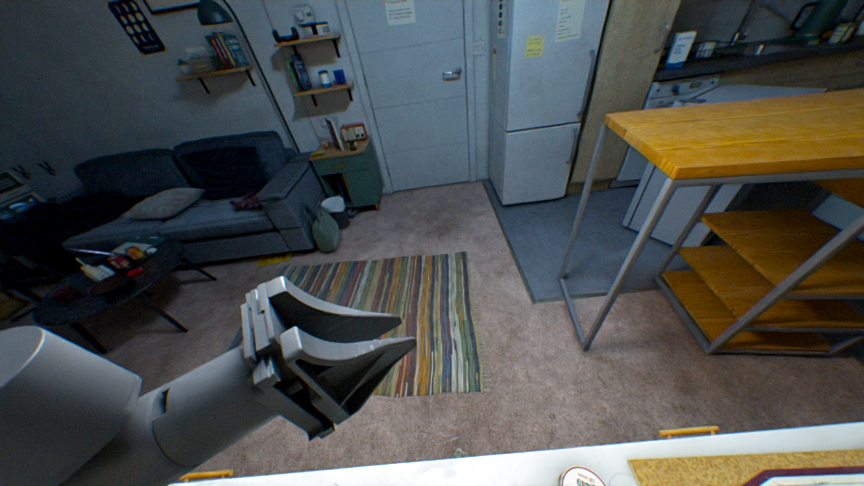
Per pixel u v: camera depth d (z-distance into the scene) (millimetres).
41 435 109
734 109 917
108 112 2256
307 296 208
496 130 2226
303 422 180
